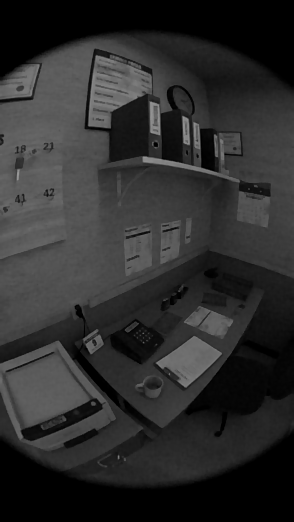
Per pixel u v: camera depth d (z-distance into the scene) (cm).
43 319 75.2
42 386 48.1
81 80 49.0
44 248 69.8
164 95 84.2
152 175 100.2
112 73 55.2
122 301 111.9
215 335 96.6
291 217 105.8
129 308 118.3
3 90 27.4
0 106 31.8
